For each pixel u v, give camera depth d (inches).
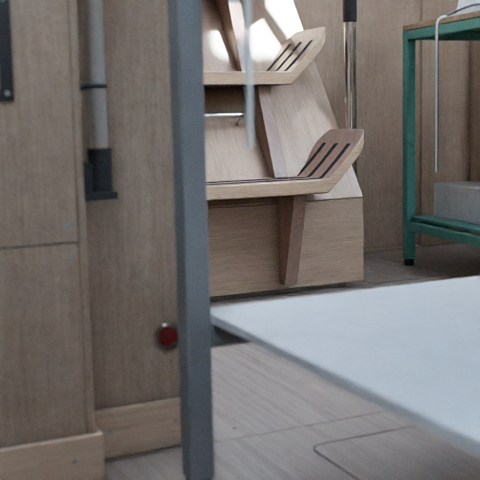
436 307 43.43
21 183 42.61
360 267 95.90
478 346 36.14
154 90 48.35
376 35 116.08
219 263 89.14
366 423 53.82
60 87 42.90
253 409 56.84
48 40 42.44
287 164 93.86
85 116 46.96
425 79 119.39
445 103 121.47
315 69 101.80
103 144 45.18
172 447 50.66
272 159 91.72
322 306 44.24
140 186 48.58
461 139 123.16
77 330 44.46
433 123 120.63
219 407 57.38
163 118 48.71
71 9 42.76
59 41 42.66
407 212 106.96
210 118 93.44
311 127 97.42
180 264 42.97
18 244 42.85
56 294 43.85
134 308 49.15
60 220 43.55
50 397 44.25
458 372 32.64
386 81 117.40
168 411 50.17
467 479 45.36
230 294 89.98
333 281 94.71
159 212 49.17
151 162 48.69
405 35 104.76
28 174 42.70
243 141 93.41
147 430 49.77
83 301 44.46
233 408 57.13
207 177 89.71
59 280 43.84
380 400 30.35
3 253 42.60
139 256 48.96
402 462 47.74
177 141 42.16
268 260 91.33
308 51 93.98
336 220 94.10
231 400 58.73
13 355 43.29
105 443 48.84
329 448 49.96
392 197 119.62
